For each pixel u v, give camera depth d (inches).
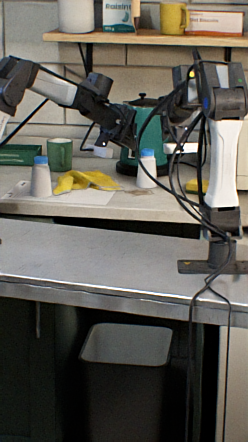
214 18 110.68
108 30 113.42
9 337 107.72
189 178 113.34
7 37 121.10
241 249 90.55
